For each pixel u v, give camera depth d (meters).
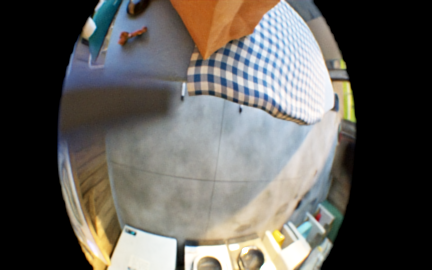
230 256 1.231
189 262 1.068
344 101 1.655
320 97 0.303
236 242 1.419
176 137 1.132
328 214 1.469
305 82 0.279
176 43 0.220
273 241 1.400
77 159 0.485
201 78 0.241
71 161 0.201
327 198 2.008
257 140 1.257
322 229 1.168
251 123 1.211
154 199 1.217
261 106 0.278
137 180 1.150
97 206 0.728
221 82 0.248
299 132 1.350
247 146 1.251
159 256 1.018
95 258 0.416
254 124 1.218
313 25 0.793
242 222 1.460
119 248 0.838
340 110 1.612
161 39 0.213
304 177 1.557
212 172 1.247
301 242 1.133
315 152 1.517
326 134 1.532
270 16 0.226
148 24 0.198
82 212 0.233
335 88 1.422
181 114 1.101
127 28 0.187
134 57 0.210
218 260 1.116
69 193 0.178
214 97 1.114
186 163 1.191
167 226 1.310
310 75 0.278
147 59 0.217
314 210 2.011
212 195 1.303
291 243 1.323
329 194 1.952
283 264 0.941
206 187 1.270
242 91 0.257
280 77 0.265
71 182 0.203
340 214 1.109
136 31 0.181
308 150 1.457
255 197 1.405
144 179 1.160
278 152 1.336
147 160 1.129
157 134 1.100
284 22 0.233
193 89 0.247
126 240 0.998
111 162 1.065
